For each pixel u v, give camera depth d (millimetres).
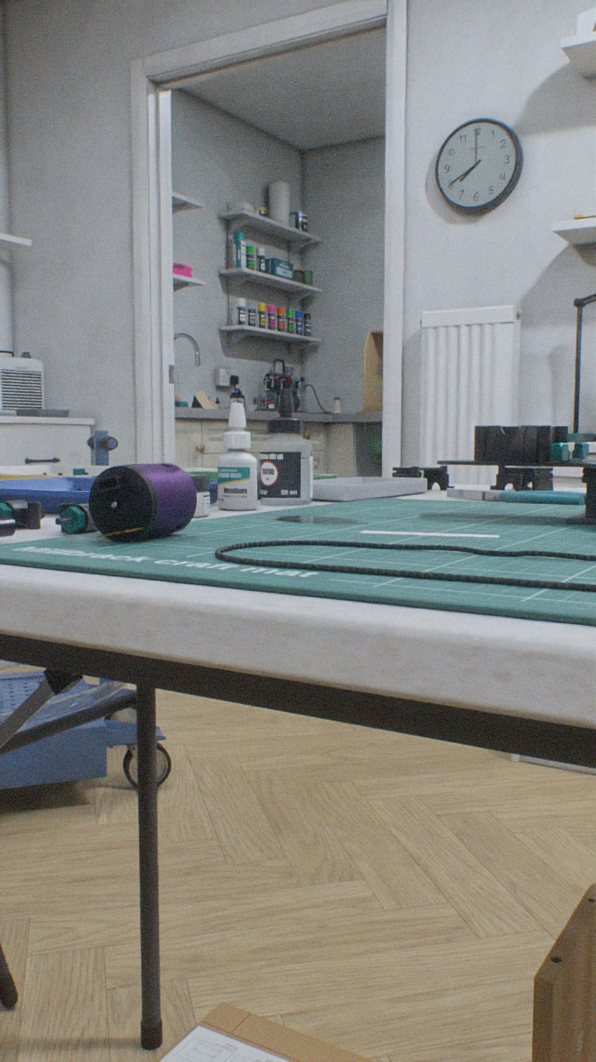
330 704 350
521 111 2532
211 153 4647
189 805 1995
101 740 1954
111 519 430
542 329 2554
